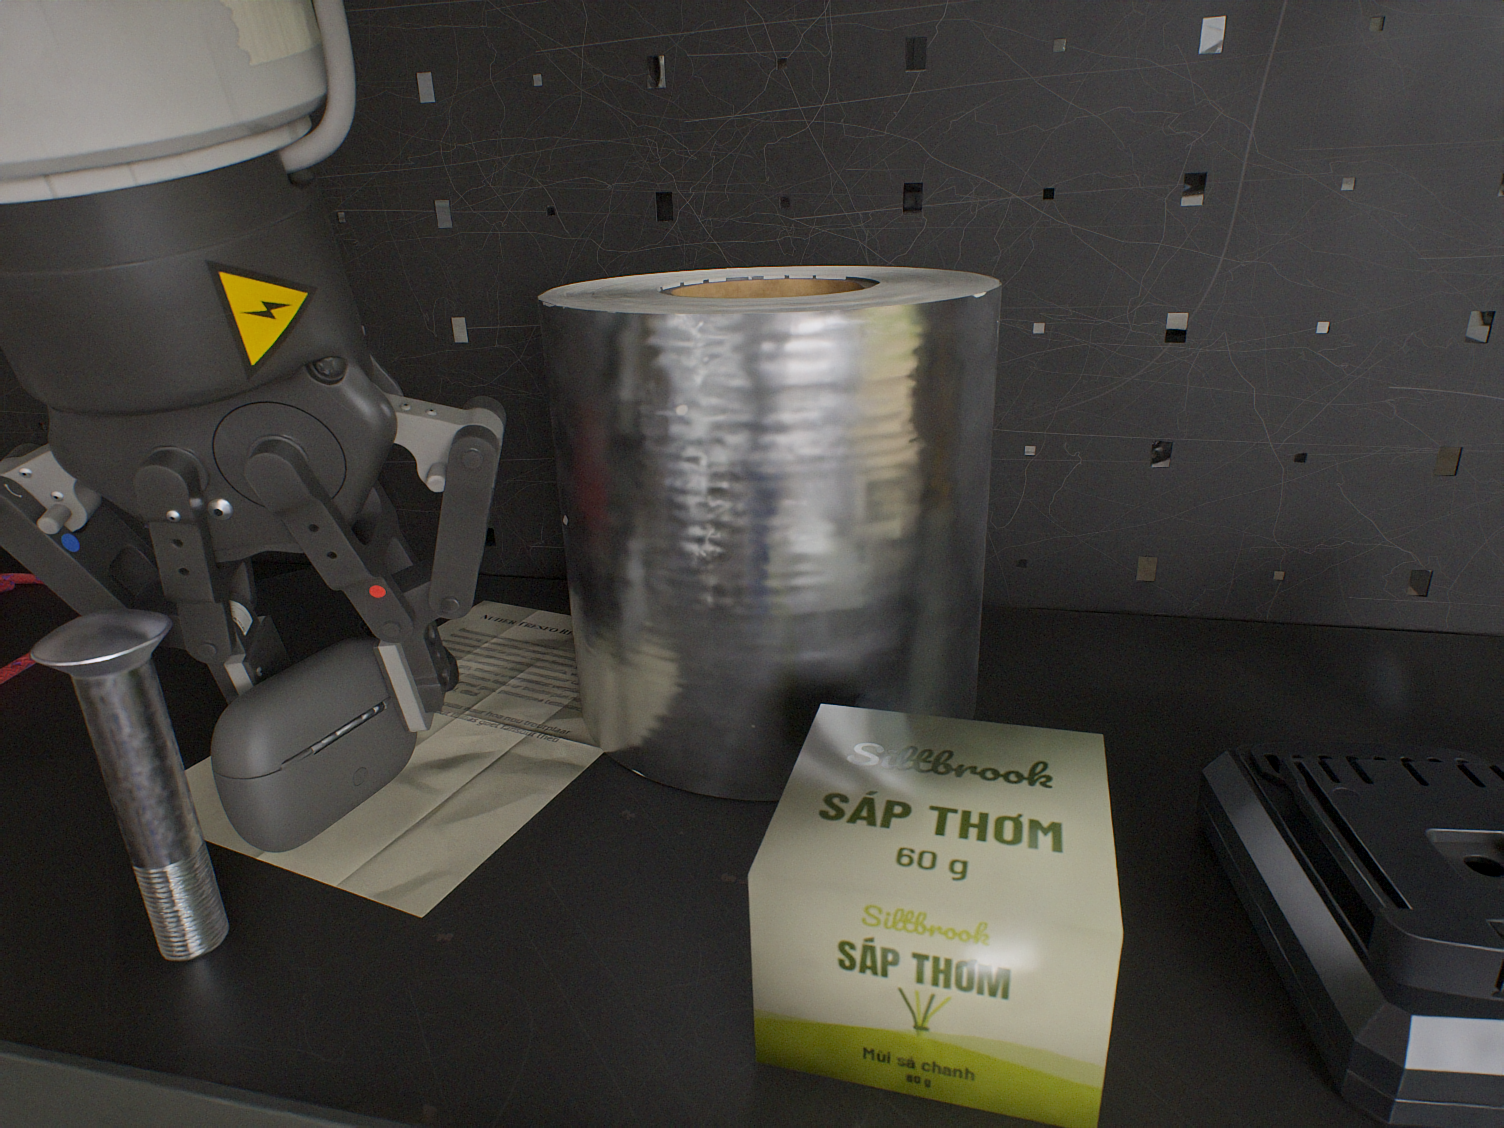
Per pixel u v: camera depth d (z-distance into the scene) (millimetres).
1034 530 419
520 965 241
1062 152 365
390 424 246
